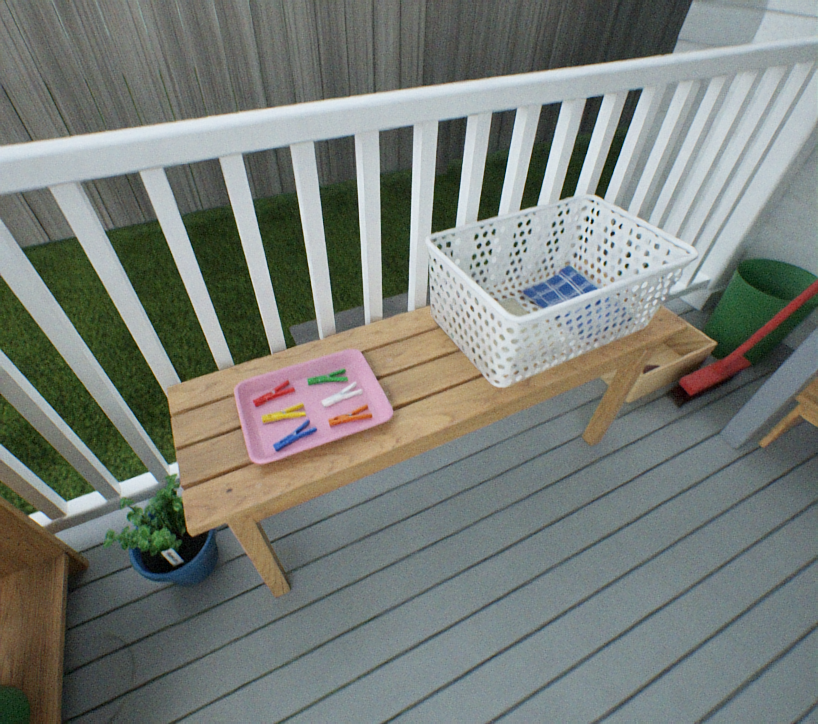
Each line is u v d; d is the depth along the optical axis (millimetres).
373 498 1181
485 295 734
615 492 1178
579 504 1155
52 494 970
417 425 787
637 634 938
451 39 2211
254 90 2057
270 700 861
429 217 907
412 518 1134
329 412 806
